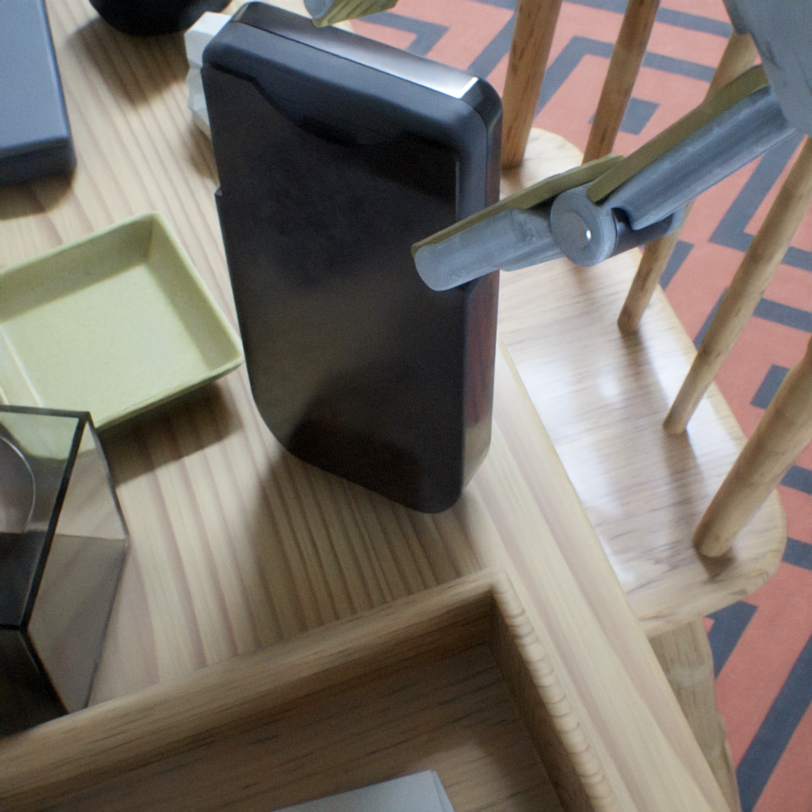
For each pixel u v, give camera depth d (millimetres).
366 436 527
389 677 508
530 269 989
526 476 559
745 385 1480
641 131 1675
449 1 1806
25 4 678
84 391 580
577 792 457
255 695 483
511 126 1010
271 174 441
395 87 404
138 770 492
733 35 789
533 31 955
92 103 675
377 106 401
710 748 1063
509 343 956
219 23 639
